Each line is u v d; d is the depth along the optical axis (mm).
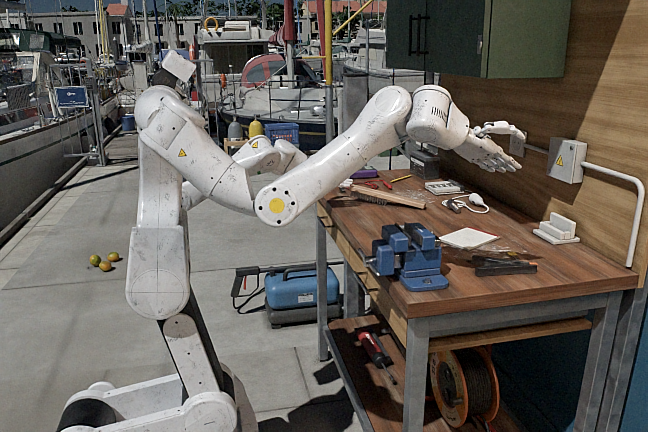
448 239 1437
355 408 1860
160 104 998
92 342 2630
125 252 3805
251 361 2459
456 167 2143
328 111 6509
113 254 3615
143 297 1264
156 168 1216
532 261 1305
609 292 1258
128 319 2855
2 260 3684
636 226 1204
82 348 2576
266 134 6666
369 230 1546
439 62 1628
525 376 1959
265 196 1008
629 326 1291
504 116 1755
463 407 1565
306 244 3906
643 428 1386
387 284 1232
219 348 2570
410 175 2155
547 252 1359
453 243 1408
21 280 3355
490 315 1203
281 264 3555
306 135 7935
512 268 1227
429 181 2086
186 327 1350
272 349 2556
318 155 1028
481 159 1115
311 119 7826
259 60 12165
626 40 1201
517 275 1228
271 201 1009
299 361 2454
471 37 1415
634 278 1220
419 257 1185
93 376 2351
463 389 1557
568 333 1687
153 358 2490
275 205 1010
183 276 1271
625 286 1221
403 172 2239
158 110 993
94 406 1455
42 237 4136
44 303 3043
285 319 2725
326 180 1018
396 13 1956
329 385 2275
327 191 1035
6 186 5878
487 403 1605
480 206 1755
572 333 1667
